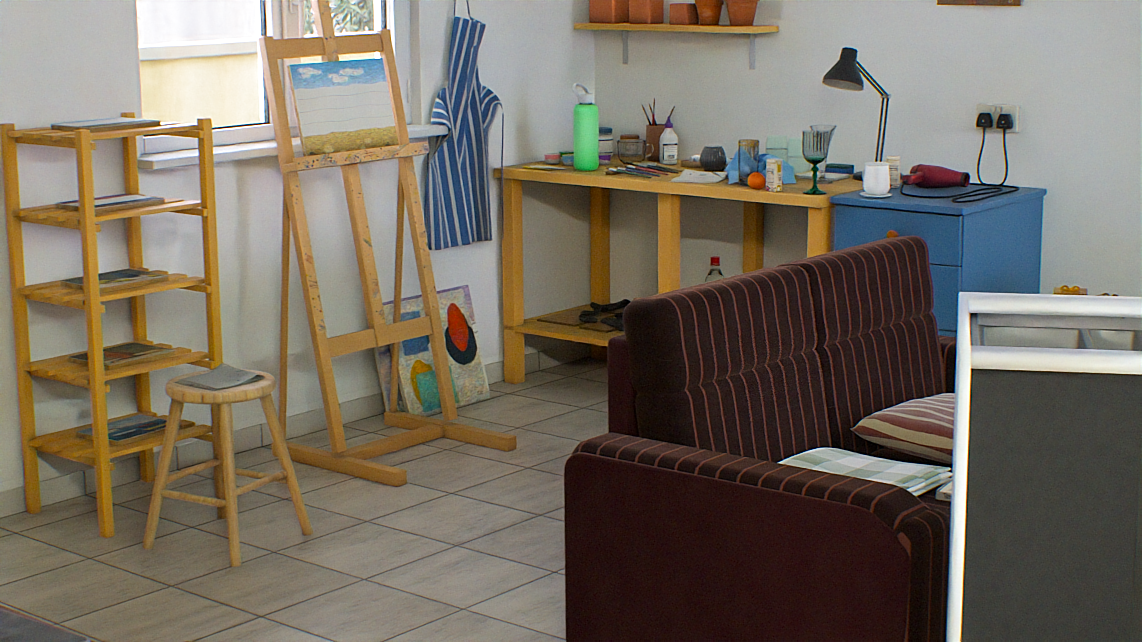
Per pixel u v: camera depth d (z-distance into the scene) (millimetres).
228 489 4776
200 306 5688
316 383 6104
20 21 5074
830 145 6395
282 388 5763
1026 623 2970
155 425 5287
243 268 5803
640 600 3914
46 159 5194
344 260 6136
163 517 5204
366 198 6180
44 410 5290
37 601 4531
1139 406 2864
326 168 6024
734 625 3759
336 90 5727
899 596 3489
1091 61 5727
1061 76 5800
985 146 6011
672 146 6623
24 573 4739
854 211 5720
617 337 4082
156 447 5620
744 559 3716
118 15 5323
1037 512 2931
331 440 5633
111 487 5012
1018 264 5821
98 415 4950
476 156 6505
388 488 5465
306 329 6041
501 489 5442
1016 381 2897
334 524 5125
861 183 6061
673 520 3820
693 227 6836
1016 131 5904
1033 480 2922
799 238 6539
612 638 3983
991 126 5947
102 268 5387
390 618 4395
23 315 5139
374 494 5405
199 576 4706
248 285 5827
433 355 5998
